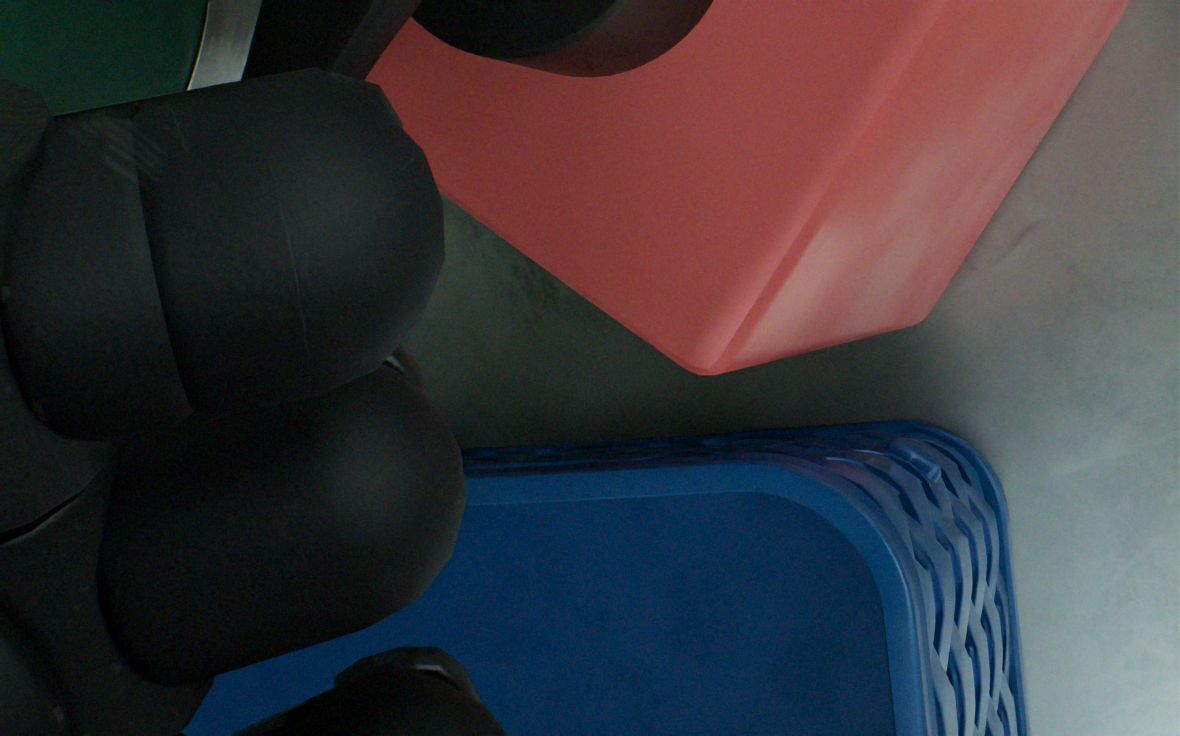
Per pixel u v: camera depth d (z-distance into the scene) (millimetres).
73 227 62
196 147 65
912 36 197
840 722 316
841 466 230
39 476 64
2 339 62
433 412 87
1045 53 267
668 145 196
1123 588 317
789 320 214
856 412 324
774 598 318
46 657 73
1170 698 315
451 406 334
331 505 79
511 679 323
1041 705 318
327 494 79
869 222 223
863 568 316
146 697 78
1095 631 317
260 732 88
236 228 65
